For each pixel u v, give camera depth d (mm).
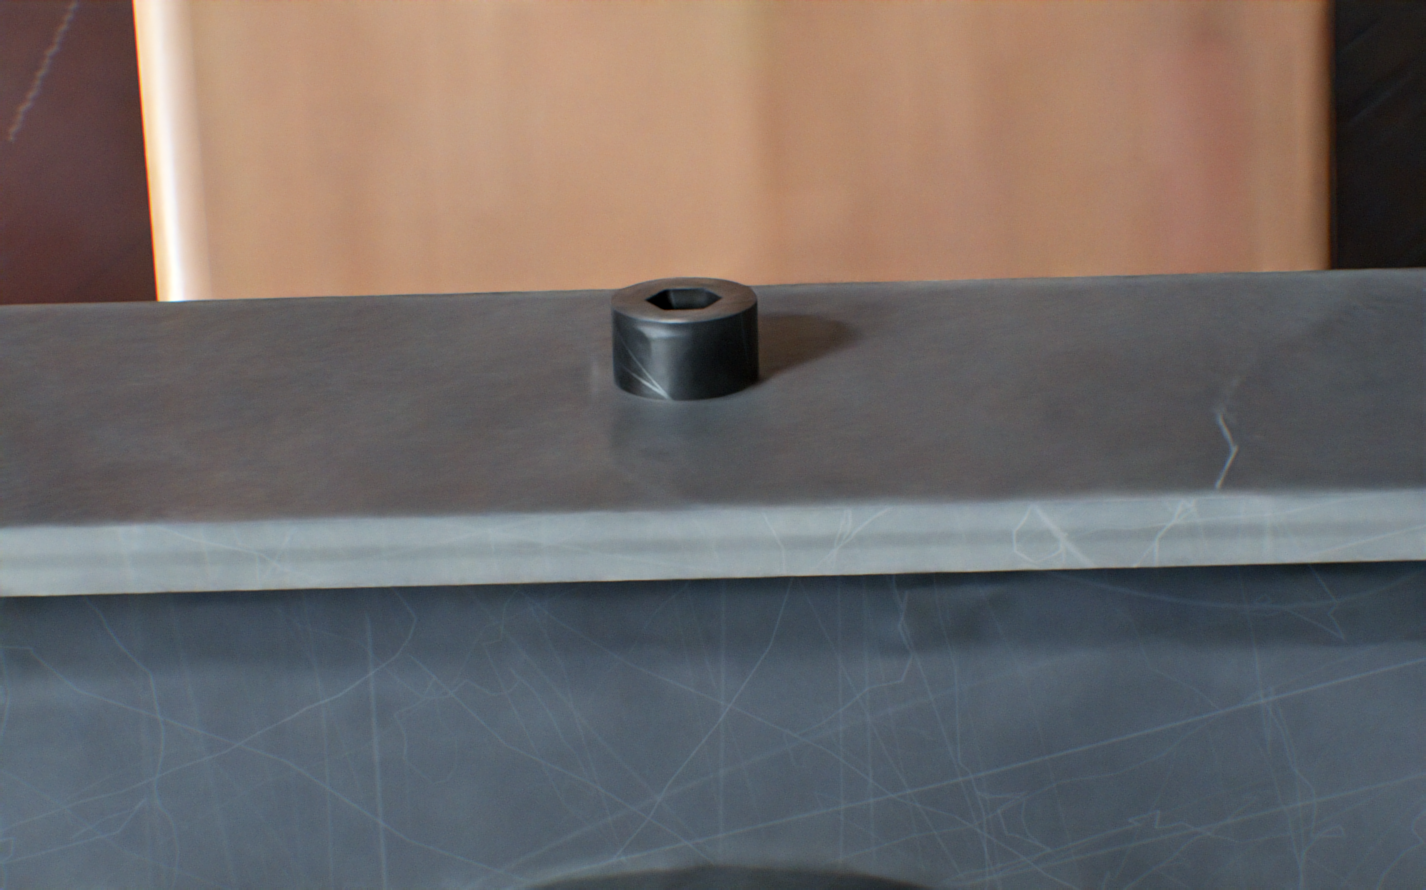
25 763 114
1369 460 104
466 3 133
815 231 136
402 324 118
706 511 102
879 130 136
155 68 132
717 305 111
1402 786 115
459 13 133
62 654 113
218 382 113
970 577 112
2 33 201
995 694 114
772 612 113
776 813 115
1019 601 113
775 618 113
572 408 110
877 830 115
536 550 102
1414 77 212
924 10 135
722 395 111
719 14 134
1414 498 102
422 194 134
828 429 108
